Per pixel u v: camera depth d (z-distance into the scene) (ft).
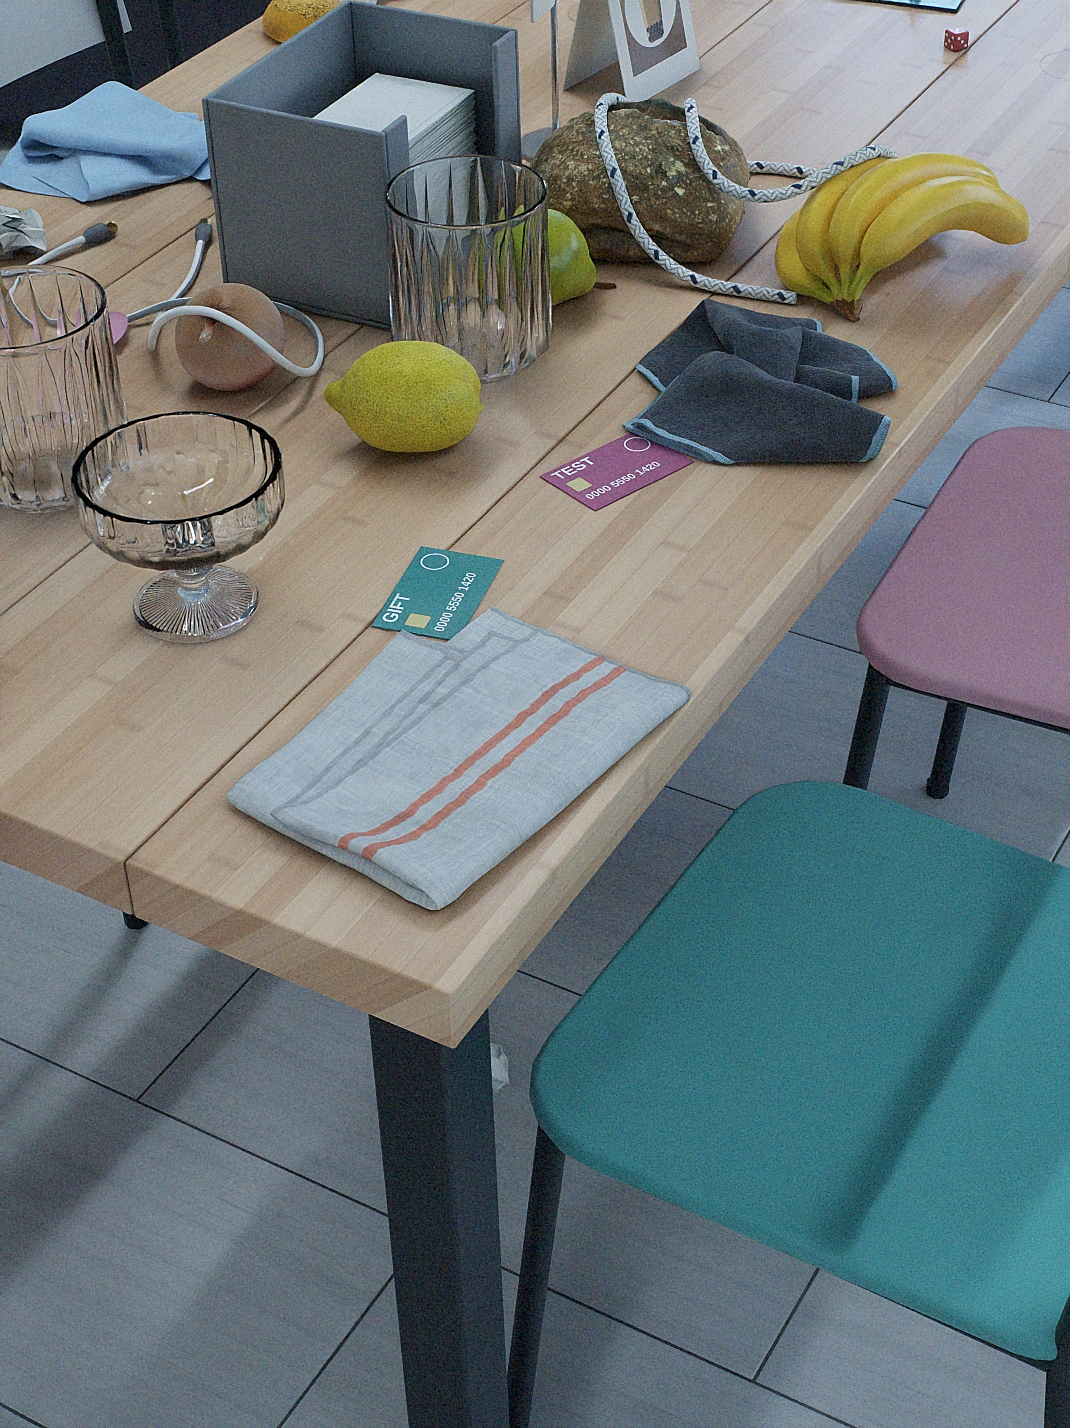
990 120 6.093
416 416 4.682
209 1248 6.213
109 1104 6.628
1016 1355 4.239
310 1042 6.805
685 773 7.746
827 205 5.252
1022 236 5.412
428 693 4.153
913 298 5.329
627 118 5.446
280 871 3.818
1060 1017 4.788
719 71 6.383
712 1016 4.811
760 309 5.302
